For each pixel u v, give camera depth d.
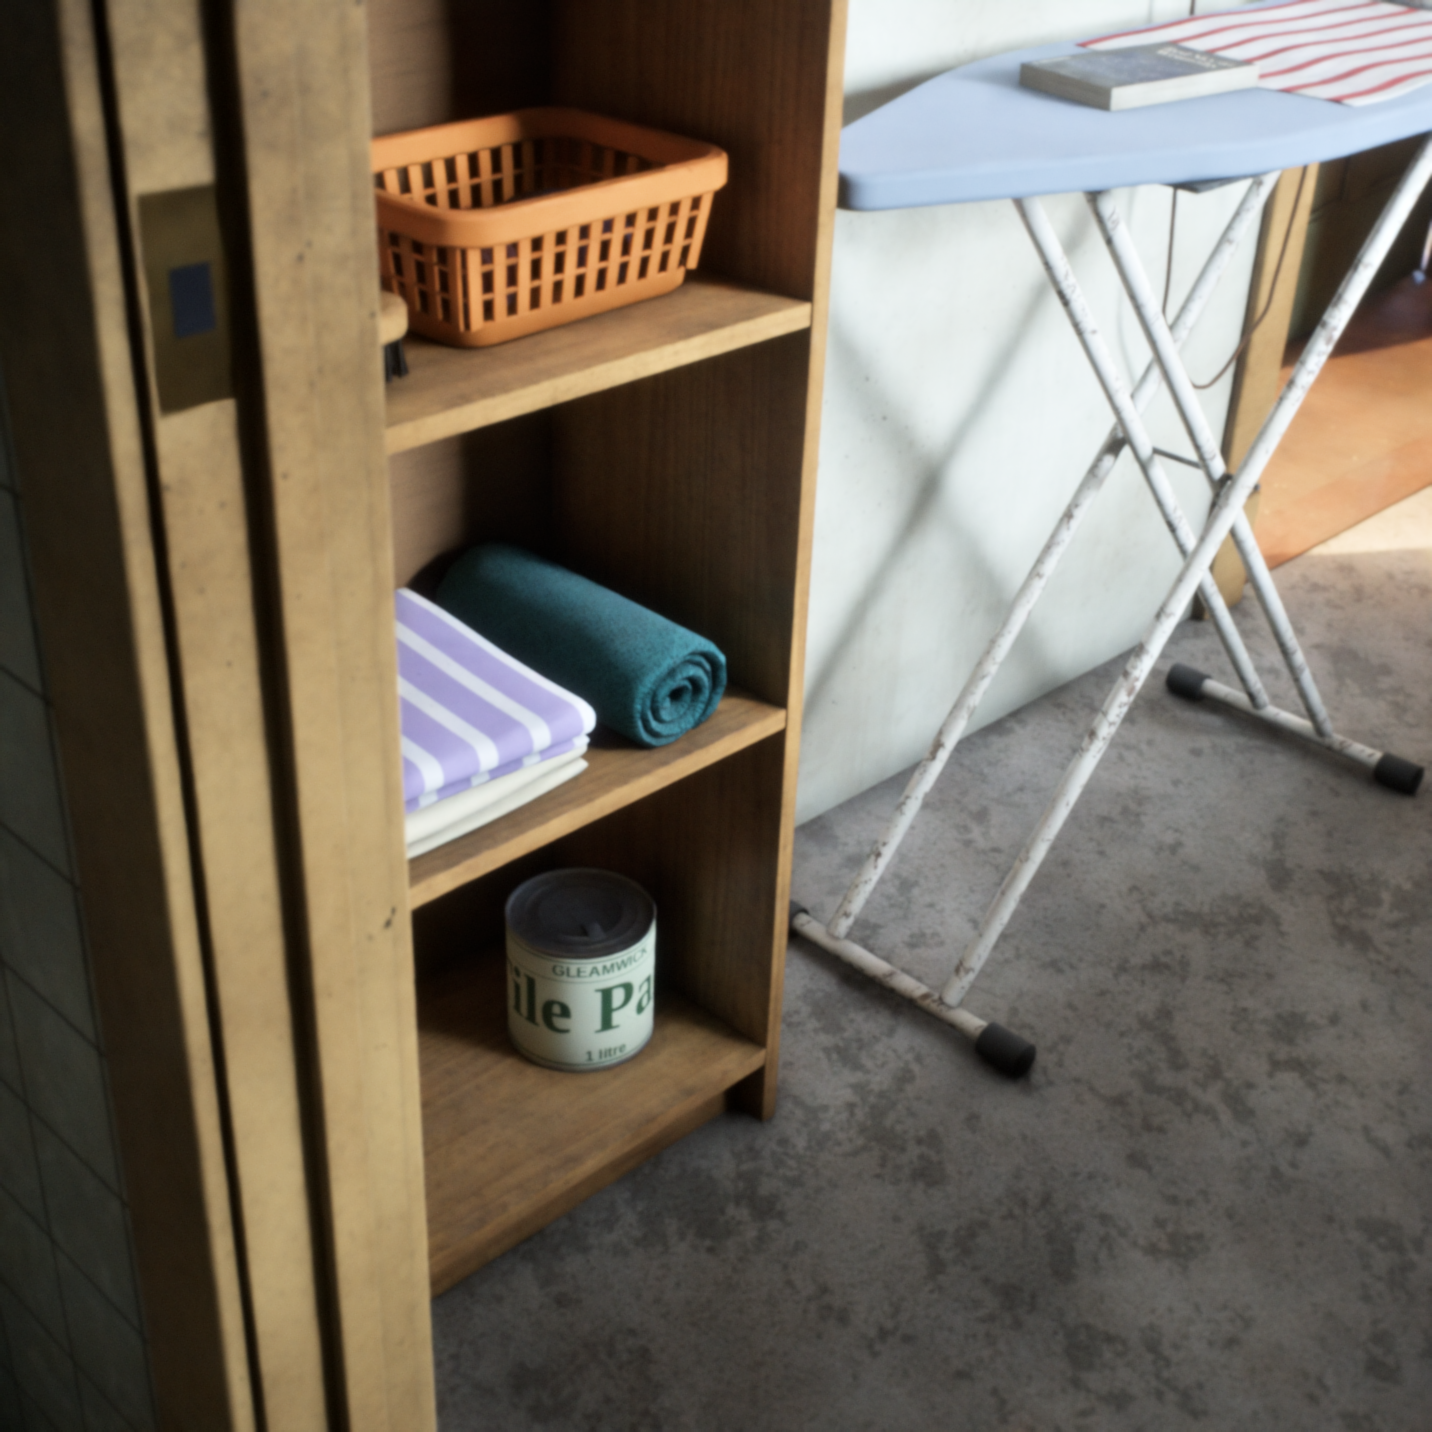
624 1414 1.533
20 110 0.751
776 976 1.746
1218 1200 1.760
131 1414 1.236
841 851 2.218
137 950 0.947
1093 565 2.511
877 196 1.453
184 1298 1.063
